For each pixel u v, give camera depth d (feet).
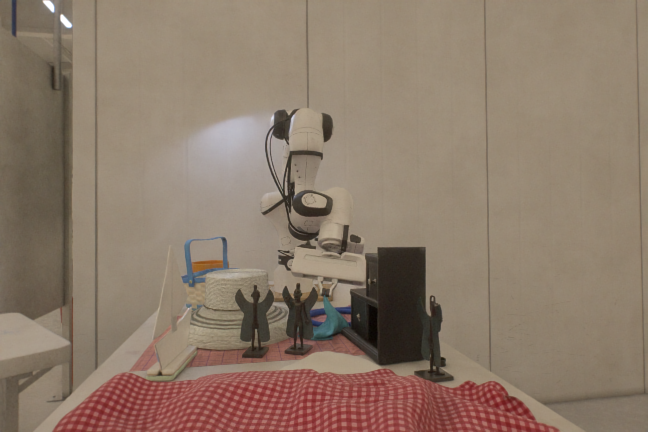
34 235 6.907
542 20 7.699
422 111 7.238
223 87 6.628
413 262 2.749
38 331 3.586
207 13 6.602
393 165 7.125
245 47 6.701
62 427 1.636
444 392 2.102
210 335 3.051
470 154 7.390
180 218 6.476
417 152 7.208
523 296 7.535
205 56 6.585
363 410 1.580
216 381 1.853
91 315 6.221
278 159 6.768
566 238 7.716
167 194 6.447
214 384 1.813
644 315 7.999
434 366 2.649
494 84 7.499
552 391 7.610
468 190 7.372
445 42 7.338
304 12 6.887
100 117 6.289
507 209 7.505
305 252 3.616
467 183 7.370
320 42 6.928
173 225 6.455
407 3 7.220
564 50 7.774
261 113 6.731
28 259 6.714
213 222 6.565
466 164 7.373
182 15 6.531
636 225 8.000
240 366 2.683
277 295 4.932
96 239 6.251
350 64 7.016
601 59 7.918
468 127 7.392
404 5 7.209
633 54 8.052
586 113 7.838
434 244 7.238
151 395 1.988
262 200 5.097
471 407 1.711
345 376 2.328
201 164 6.547
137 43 6.403
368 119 7.057
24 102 6.627
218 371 2.598
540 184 7.635
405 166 7.164
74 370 6.167
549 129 7.689
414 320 2.745
